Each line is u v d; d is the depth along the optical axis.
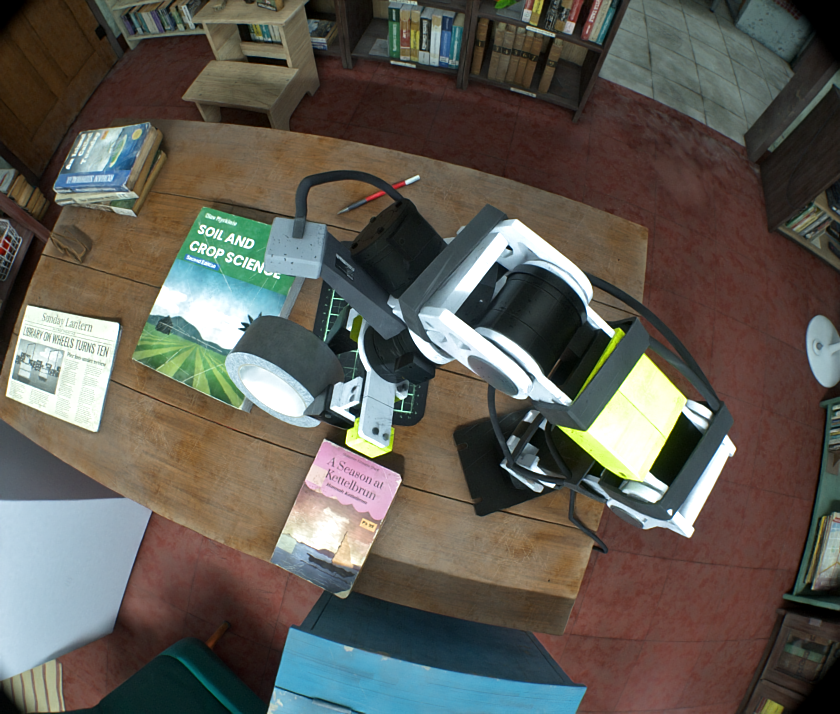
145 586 1.304
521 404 0.706
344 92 1.707
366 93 1.705
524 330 0.267
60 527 0.849
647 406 0.285
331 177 0.282
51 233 0.742
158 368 0.674
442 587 0.648
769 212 1.600
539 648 0.662
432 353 0.362
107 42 1.654
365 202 0.770
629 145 1.672
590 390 0.273
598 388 0.275
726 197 1.637
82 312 0.735
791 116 1.292
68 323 0.724
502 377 0.274
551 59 1.419
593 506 0.673
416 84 1.717
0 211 1.453
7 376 0.707
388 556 0.658
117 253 0.759
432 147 1.645
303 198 0.271
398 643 0.574
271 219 0.769
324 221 0.768
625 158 1.656
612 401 0.281
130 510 1.186
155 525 1.353
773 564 1.309
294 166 0.792
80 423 0.683
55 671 1.173
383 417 0.382
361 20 1.596
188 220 0.771
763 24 1.804
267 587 1.322
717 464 0.293
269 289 0.698
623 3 1.035
